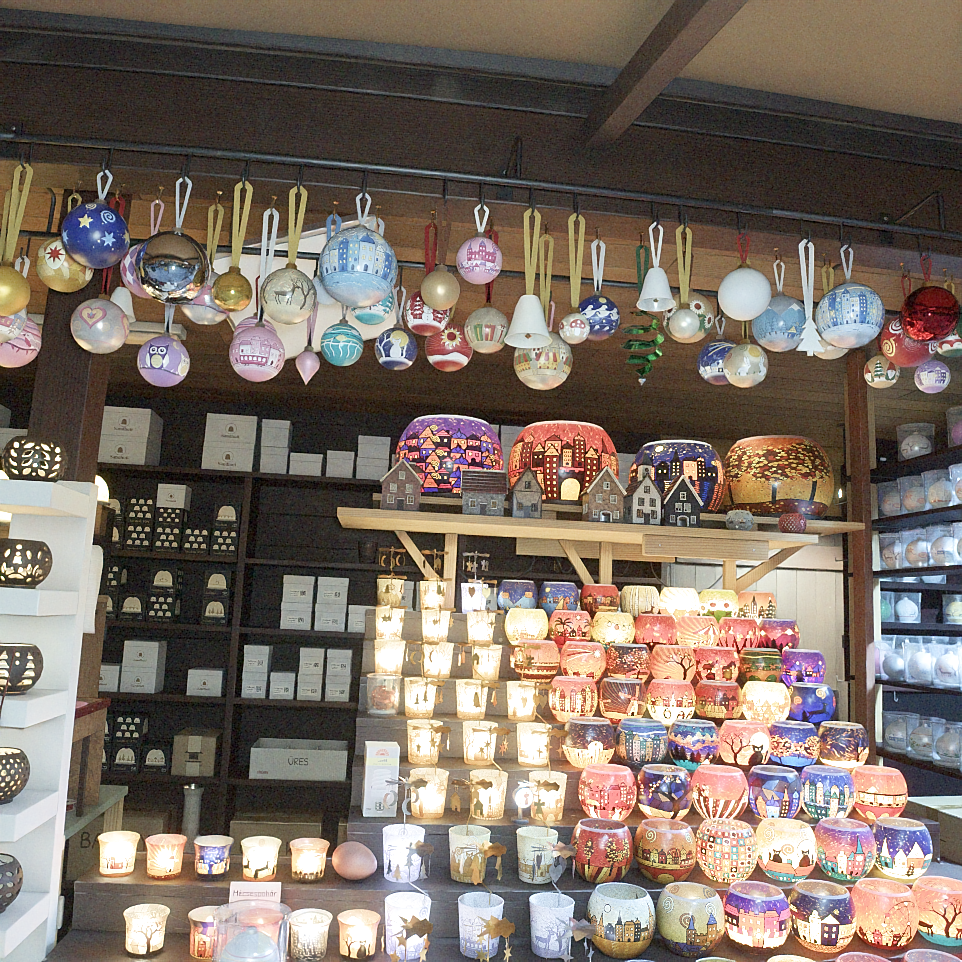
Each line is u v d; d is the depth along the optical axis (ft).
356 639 11.084
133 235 6.089
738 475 7.390
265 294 3.170
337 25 3.458
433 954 3.959
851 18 2.936
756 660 6.288
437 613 6.467
